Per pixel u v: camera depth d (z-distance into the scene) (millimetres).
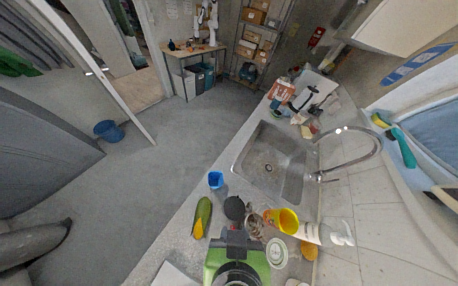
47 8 376
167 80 1884
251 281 101
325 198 468
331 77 949
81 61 884
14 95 669
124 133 1480
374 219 270
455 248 168
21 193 747
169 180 1244
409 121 403
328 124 758
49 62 698
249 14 1766
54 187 902
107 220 916
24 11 621
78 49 479
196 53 1598
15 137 615
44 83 775
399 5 367
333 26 1510
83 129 1179
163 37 1415
